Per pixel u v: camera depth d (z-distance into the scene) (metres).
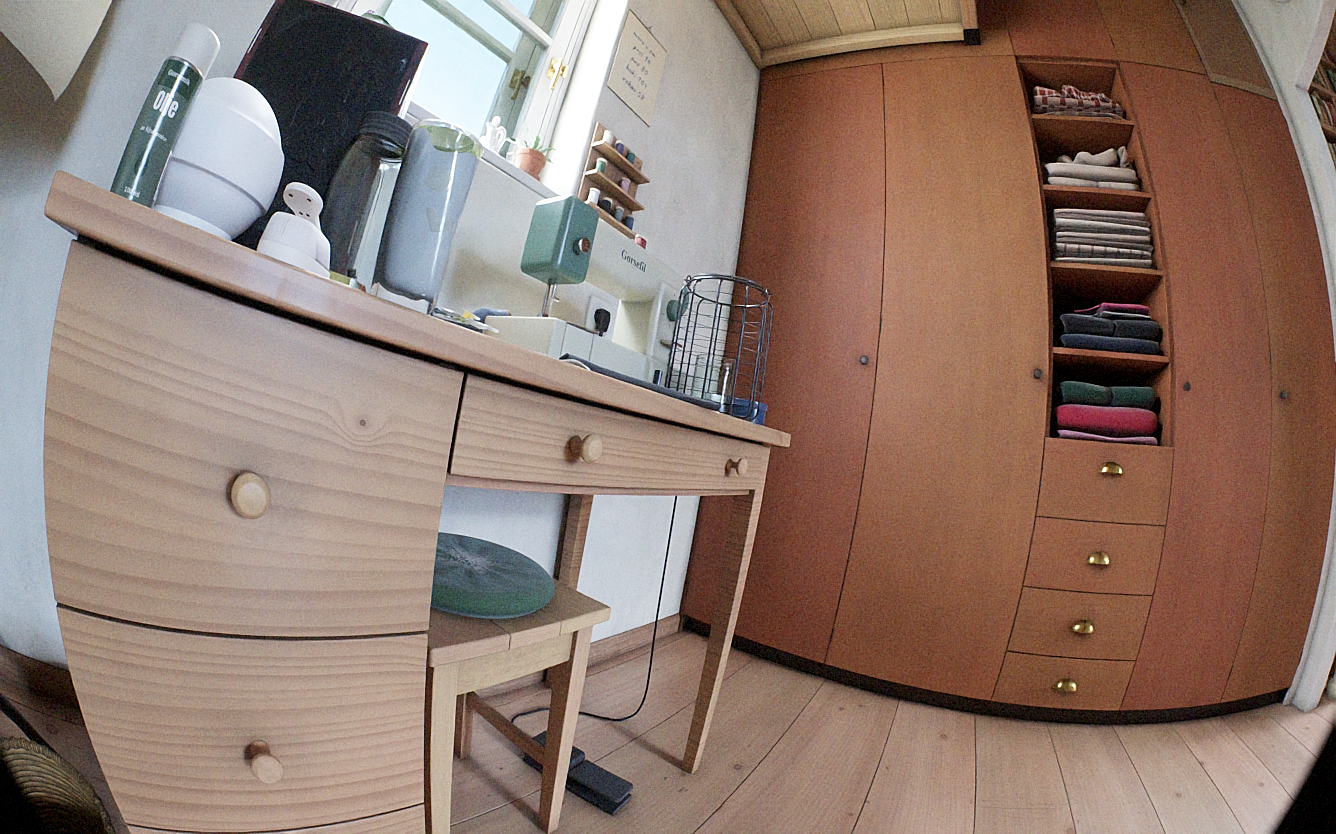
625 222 1.281
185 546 0.182
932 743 0.914
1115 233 1.077
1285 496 0.428
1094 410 1.049
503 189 0.981
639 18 1.305
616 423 0.547
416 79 0.545
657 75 1.394
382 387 0.316
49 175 0.212
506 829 0.544
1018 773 0.676
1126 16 0.986
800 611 1.437
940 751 0.867
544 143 1.245
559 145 1.234
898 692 1.216
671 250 1.517
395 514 0.325
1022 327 1.216
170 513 0.176
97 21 0.159
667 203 1.485
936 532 1.252
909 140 1.555
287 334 0.253
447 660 0.411
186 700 0.154
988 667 1.031
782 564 1.516
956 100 1.460
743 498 0.916
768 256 1.813
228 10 0.431
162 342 0.177
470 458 0.388
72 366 0.117
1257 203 0.611
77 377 0.121
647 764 0.835
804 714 1.124
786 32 1.809
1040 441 1.117
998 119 1.350
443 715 0.416
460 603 0.491
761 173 1.912
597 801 0.670
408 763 0.307
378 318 0.288
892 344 1.469
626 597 1.421
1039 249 1.213
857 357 1.532
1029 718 0.922
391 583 0.318
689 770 0.823
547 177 1.228
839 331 1.588
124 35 0.273
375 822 0.262
